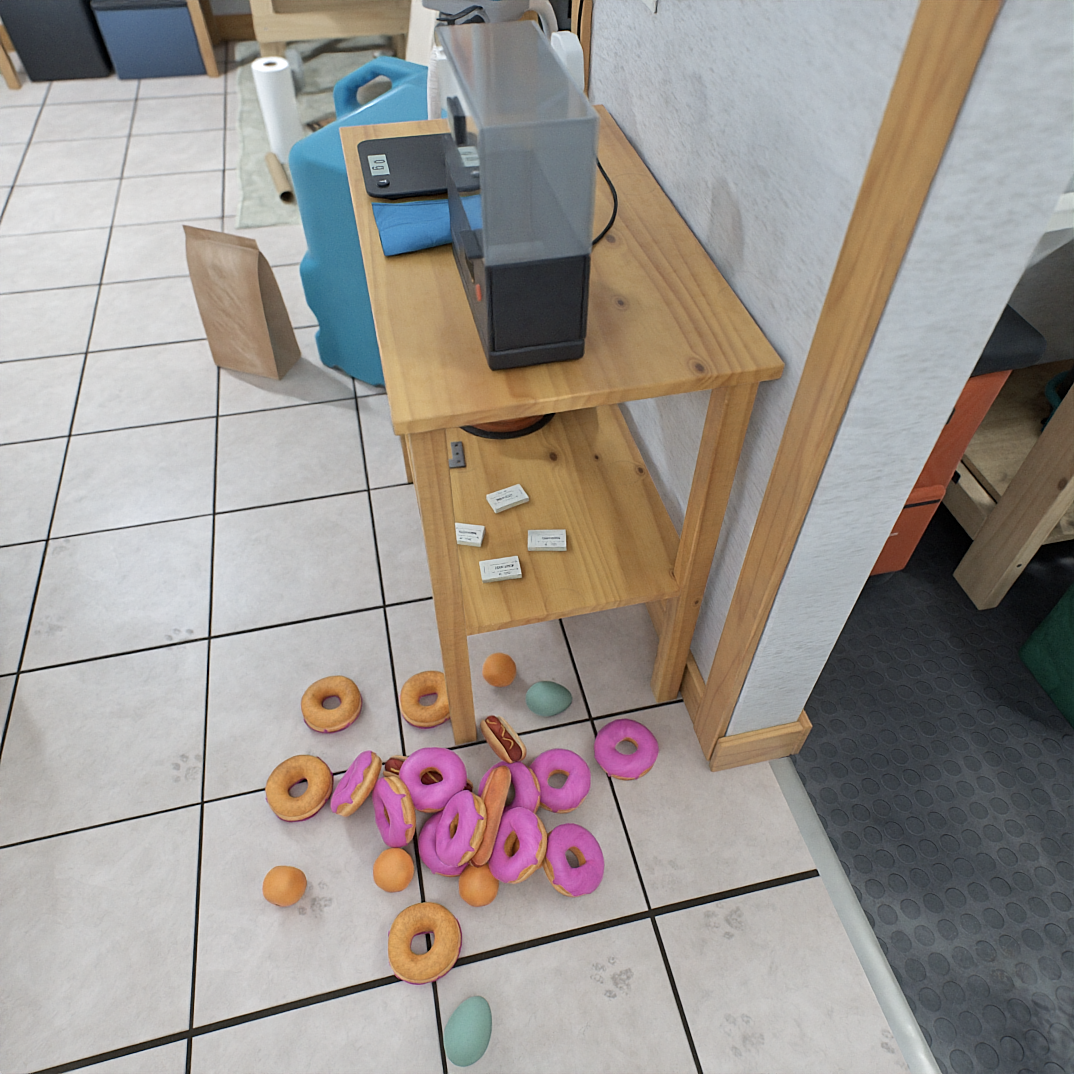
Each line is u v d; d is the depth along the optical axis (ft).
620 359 2.884
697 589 3.877
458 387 2.776
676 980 3.720
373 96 10.292
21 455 5.966
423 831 4.038
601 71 4.390
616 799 4.274
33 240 7.934
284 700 4.647
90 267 7.635
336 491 5.746
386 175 3.667
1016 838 4.160
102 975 3.731
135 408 6.322
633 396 2.813
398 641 4.914
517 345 2.746
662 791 4.302
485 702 4.643
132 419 6.237
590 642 4.916
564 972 3.736
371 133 4.087
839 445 2.700
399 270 3.261
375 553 5.372
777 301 2.923
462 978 3.718
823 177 2.522
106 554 5.356
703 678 4.402
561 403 2.762
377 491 5.748
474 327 3.008
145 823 4.183
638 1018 3.620
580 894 3.826
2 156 9.076
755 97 2.847
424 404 2.716
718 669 3.983
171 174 8.876
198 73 10.605
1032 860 4.089
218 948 3.801
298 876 3.854
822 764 4.408
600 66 4.393
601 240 3.423
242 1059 3.520
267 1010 3.640
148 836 4.140
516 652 4.866
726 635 3.800
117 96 10.186
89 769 4.375
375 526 5.531
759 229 2.967
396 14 9.072
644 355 2.900
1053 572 5.296
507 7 4.579
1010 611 5.089
